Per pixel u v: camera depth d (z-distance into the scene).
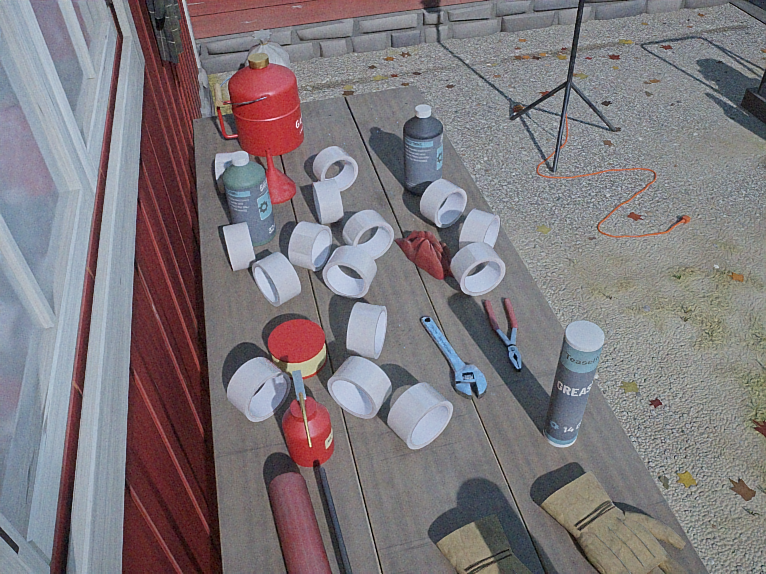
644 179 3.069
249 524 0.972
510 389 1.132
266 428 1.093
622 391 2.203
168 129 1.903
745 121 3.414
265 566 0.925
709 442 2.048
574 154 3.240
